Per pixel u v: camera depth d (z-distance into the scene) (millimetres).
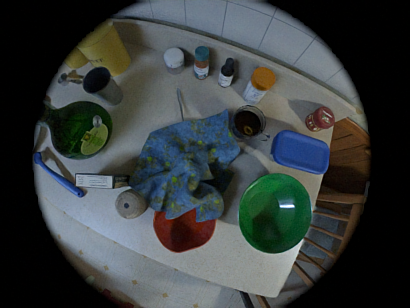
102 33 317
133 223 409
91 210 409
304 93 412
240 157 441
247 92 427
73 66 449
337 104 383
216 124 433
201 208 393
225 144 417
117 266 1213
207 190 348
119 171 426
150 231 407
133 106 452
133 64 471
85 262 1201
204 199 325
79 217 404
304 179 438
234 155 407
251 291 391
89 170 423
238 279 396
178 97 451
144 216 412
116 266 1213
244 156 442
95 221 405
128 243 401
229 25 336
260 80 367
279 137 381
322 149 385
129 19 385
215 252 405
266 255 407
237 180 432
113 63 412
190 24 371
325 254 814
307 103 444
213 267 399
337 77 330
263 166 439
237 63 415
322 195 668
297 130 457
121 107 451
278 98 469
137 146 437
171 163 406
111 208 412
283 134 383
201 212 388
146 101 455
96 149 385
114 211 411
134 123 445
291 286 1224
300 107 468
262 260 404
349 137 541
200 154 412
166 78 467
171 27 381
